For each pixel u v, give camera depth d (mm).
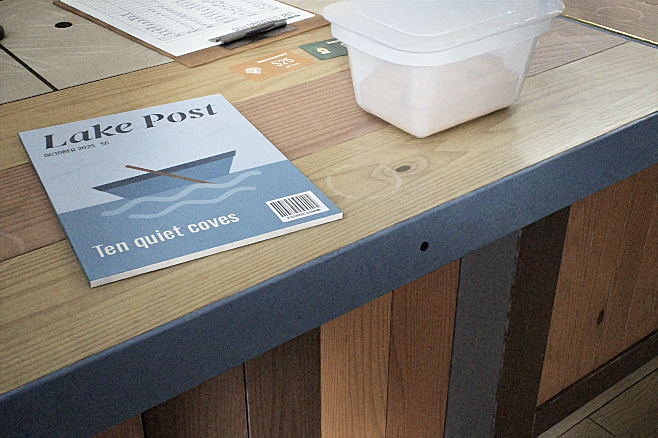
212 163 757
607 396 2004
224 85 923
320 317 663
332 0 1180
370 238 662
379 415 1273
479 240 755
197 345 593
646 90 910
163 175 738
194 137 801
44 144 789
